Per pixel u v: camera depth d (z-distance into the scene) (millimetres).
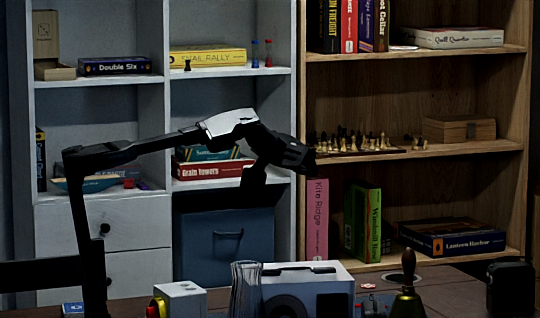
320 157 4451
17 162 4318
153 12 4278
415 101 4915
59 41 4407
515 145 4697
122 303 3107
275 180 4407
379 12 4450
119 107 4516
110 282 4208
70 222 4161
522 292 2990
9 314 3023
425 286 3245
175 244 4425
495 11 4831
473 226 4846
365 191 4563
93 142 4505
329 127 4809
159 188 4314
